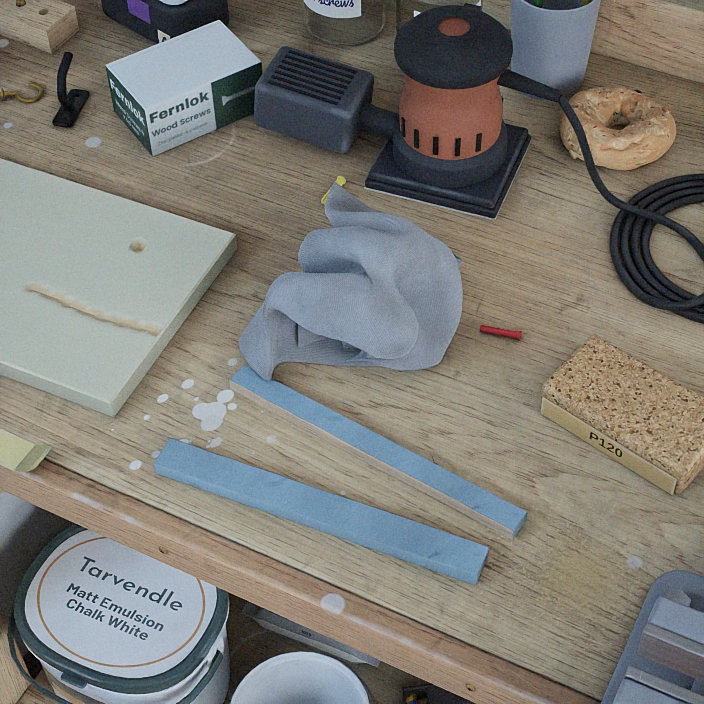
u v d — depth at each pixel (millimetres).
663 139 1113
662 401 931
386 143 1131
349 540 900
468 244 1076
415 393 980
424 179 1094
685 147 1143
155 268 1042
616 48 1211
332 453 948
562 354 1000
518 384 983
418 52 1023
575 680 832
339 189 1000
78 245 1060
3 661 1567
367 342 928
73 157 1154
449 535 888
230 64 1149
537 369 992
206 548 900
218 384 990
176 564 929
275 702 1550
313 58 1134
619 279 1047
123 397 975
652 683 693
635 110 1142
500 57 1025
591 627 855
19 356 988
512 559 889
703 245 1059
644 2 1165
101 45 1253
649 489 921
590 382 944
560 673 836
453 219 1094
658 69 1206
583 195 1108
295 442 955
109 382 971
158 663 1444
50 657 1449
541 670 837
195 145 1160
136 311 1014
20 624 1476
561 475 931
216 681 1550
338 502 907
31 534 1635
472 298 1038
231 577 903
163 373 998
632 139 1108
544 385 945
